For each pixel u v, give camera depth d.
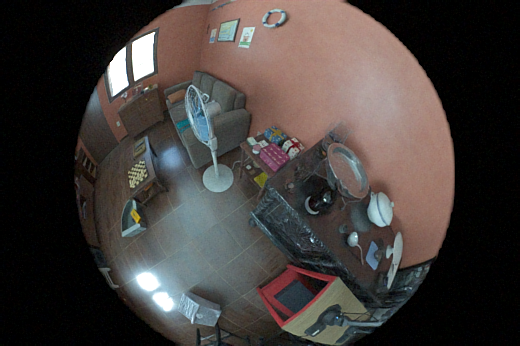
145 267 0.639
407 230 0.480
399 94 0.270
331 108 0.742
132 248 0.672
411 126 0.299
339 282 0.457
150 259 0.740
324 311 0.329
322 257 0.669
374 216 0.516
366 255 0.455
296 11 0.254
